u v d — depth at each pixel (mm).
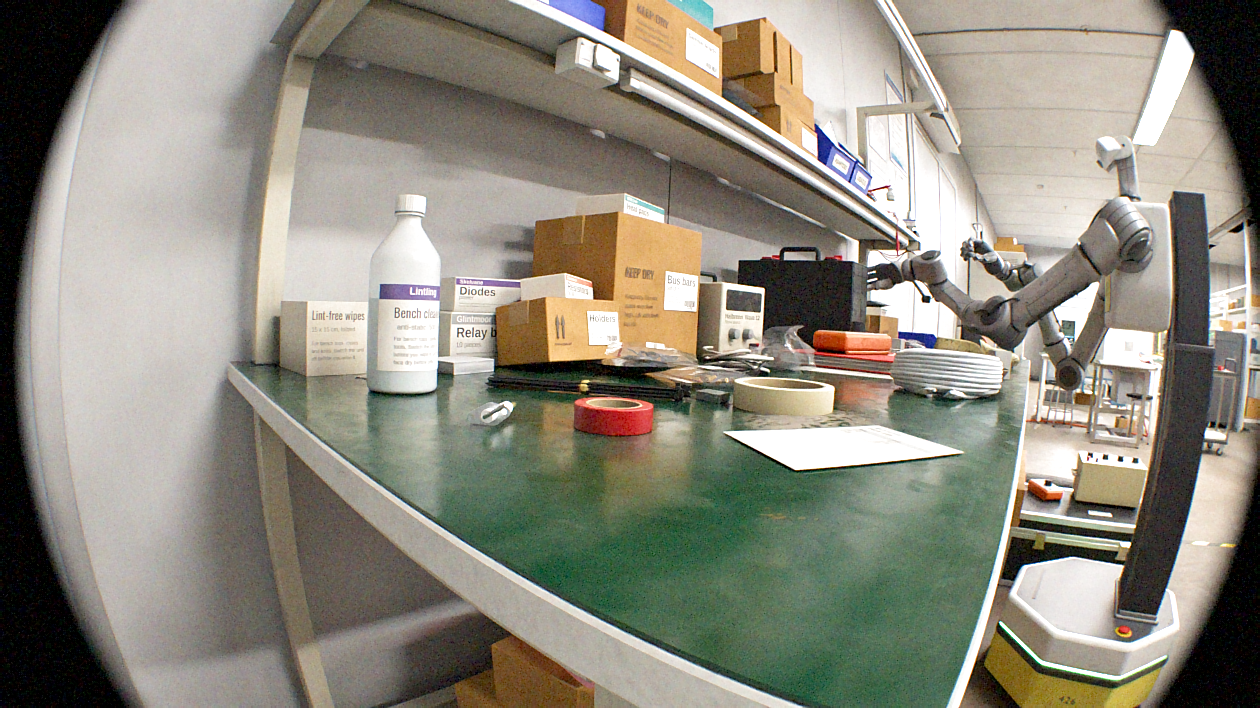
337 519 784
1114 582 984
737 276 1641
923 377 669
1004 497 247
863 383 791
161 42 462
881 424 461
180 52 492
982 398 656
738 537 210
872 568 177
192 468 592
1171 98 2456
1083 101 3249
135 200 492
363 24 593
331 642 761
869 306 1519
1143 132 3232
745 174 1428
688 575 176
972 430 434
